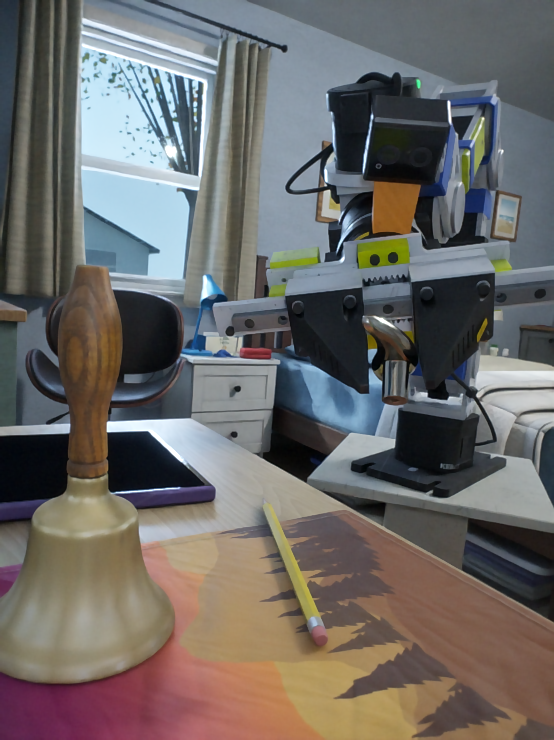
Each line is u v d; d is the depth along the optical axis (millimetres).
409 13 2938
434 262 309
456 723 210
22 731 190
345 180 374
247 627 261
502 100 4013
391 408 2068
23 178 2387
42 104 2409
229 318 337
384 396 255
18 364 2640
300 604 275
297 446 3532
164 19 2743
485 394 1867
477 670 243
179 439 587
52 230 2496
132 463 452
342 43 3280
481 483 687
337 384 2553
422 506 614
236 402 2778
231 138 2917
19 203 2392
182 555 327
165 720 200
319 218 3358
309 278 320
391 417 2047
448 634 268
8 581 272
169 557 323
